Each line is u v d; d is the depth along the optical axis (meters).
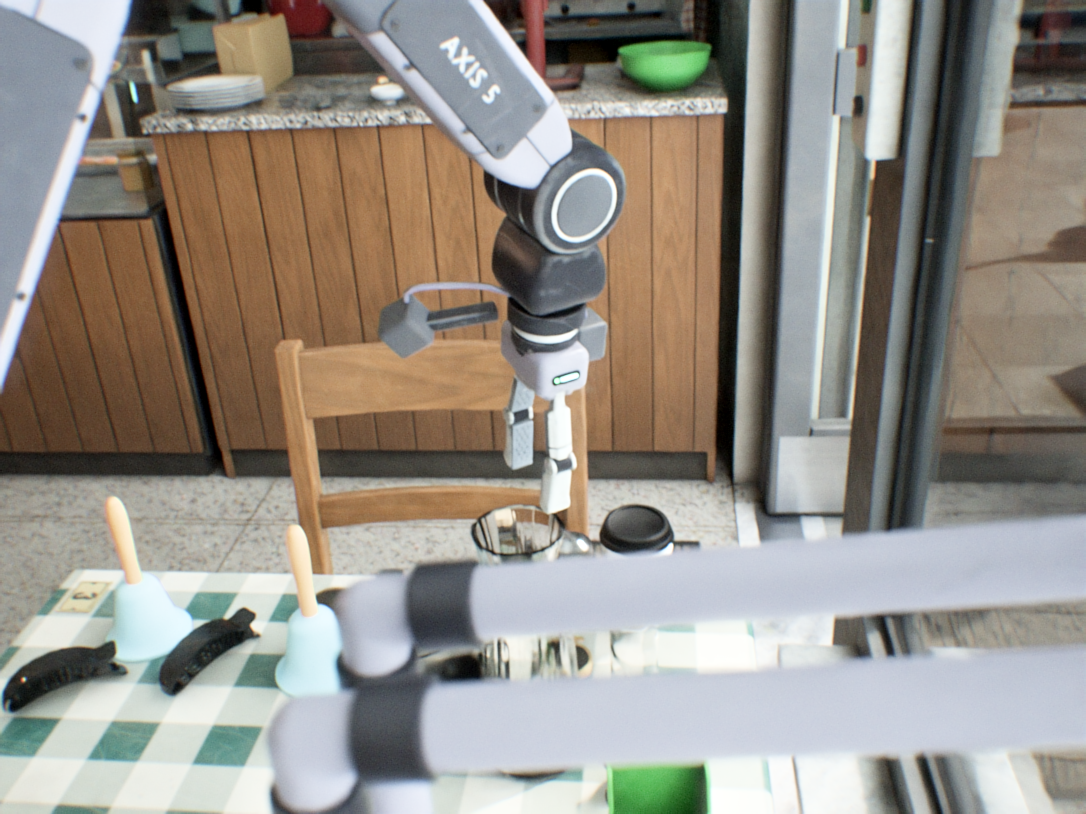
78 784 0.818
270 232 2.429
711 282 2.364
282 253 2.450
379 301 2.477
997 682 0.193
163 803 0.795
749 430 2.544
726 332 2.868
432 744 0.215
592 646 0.931
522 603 0.251
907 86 1.008
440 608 0.253
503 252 0.577
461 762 0.215
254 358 2.585
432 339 0.583
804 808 1.062
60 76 0.333
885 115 1.021
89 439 2.727
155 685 0.917
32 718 0.888
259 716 0.875
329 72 3.930
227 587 1.043
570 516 1.366
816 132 2.051
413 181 2.336
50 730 0.874
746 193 2.284
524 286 0.563
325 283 2.472
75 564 2.454
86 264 2.498
